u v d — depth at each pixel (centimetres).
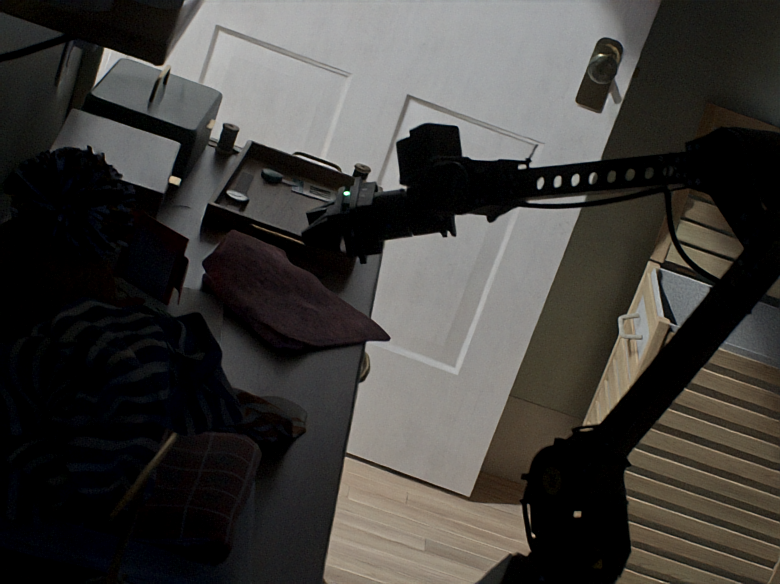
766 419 398.9
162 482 196.8
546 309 437.2
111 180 212.4
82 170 212.0
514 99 404.7
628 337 405.9
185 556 189.8
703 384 397.2
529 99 404.4
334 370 249.5
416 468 432.1
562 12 398.2
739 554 409.8
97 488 185.0
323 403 240.0
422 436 429.6
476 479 444.4
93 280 213.4
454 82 405.1
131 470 186.5
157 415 185.2
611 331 438.1
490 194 233.2
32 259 211.7
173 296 253.7
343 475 425.4
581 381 442.3
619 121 422.5
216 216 278.6
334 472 224.9
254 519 209.5
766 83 418.2
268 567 201.7
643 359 395.8
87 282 212.7
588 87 401.8
